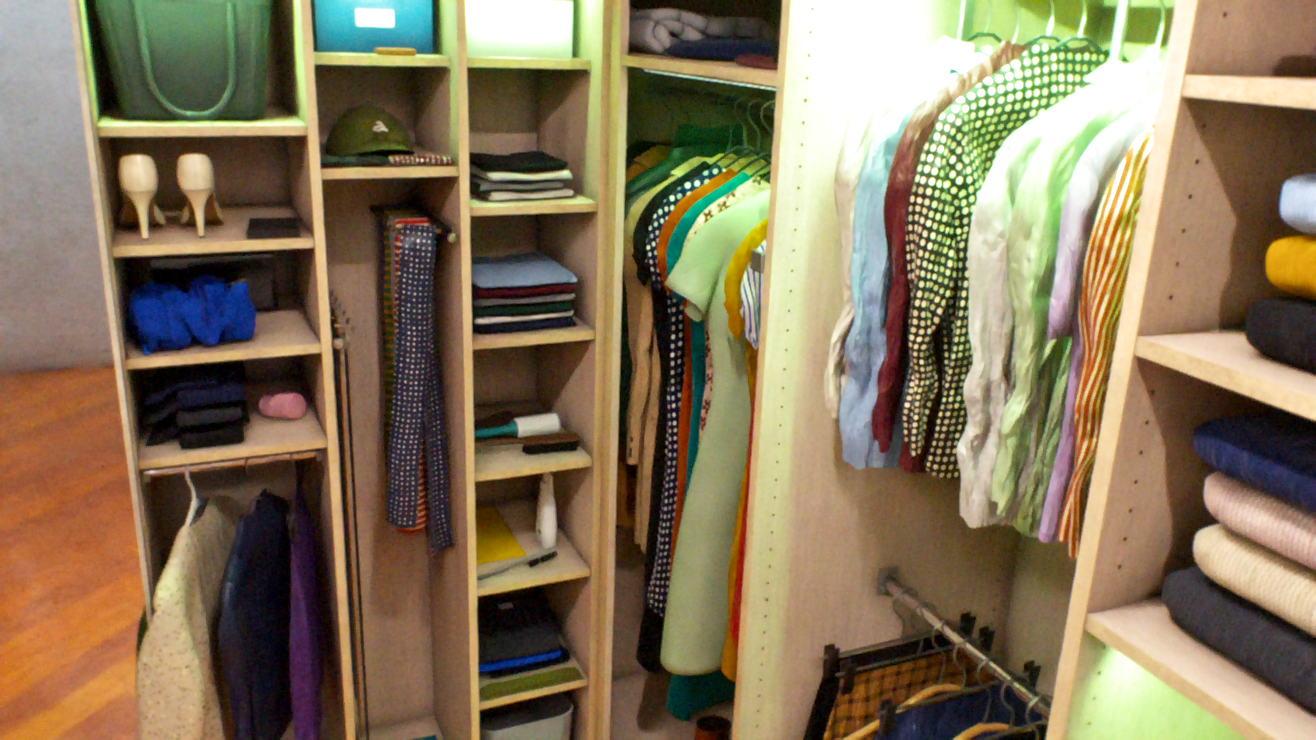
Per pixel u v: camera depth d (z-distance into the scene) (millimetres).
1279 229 1050
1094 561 1086
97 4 1828
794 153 1586
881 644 1888
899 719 1721
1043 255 1223
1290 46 981
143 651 2014
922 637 1852
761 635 1843
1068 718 1146
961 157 1374
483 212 2138
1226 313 1055
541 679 2550
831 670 1849
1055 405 1306
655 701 3036
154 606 2013
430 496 2376
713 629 2163
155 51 1872
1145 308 1006
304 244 2014
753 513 1759
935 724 1765
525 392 2753
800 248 1640
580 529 2539
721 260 1948
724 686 2457
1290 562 984
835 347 1607
